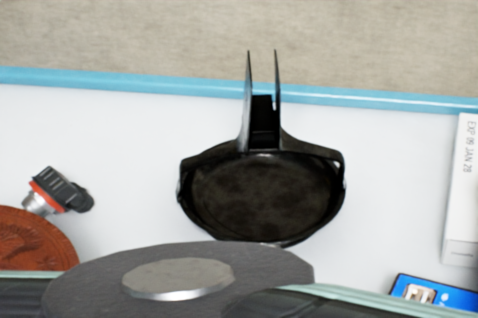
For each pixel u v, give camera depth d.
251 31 0.853
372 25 0.830
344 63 0.865
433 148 0.724
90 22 0.869
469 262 0.645
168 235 0.672
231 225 0.666
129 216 0.684
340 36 0.844
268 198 0.682
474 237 0.632
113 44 0.884
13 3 0.863
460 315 0.077
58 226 0.678
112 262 0.095
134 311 0.084
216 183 0.692
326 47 0.855
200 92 0.757
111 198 0.695
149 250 0.098
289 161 0.702
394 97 0.743
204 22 0.852
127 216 0.684
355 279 0.645
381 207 0.686
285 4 0.826
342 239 0.668
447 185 0.699
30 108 0.758
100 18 0.864
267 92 0.750
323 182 0.687
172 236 0.671
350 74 0.874
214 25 0.853
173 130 0.739
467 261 0.644
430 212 0.682
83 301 0.086
